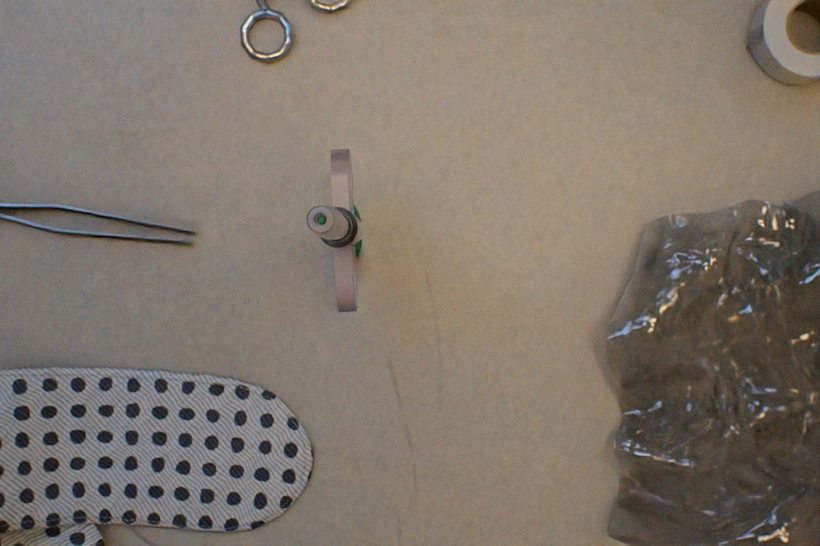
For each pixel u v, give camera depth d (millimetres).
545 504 559
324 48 557
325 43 557
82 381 553
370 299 558
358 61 557
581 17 557
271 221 558
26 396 545
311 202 558
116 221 558
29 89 557
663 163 558
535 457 559
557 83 557
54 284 558
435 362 558
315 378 558
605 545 559
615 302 558
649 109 557
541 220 558
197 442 555
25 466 539
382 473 559
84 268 558
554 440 559
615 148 558
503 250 558
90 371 553
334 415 559
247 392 555
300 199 558
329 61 557
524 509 559
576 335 558
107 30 557
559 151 558
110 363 558
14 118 557
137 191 558
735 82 557
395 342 558
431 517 559
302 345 558
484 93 557
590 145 558
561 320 558
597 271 558
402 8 557
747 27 557
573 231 558
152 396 554
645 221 558
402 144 558
